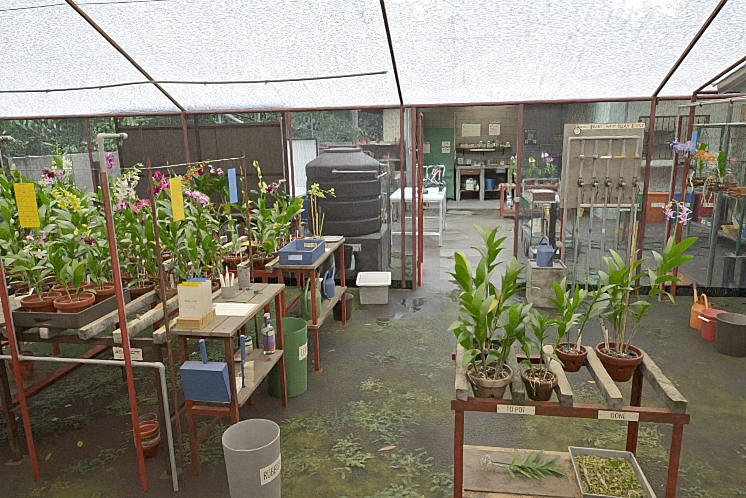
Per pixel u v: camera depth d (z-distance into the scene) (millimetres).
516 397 1833
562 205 5168
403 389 3463
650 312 4808
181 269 2930
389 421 3074
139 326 2565
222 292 2885
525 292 5488
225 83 4857
